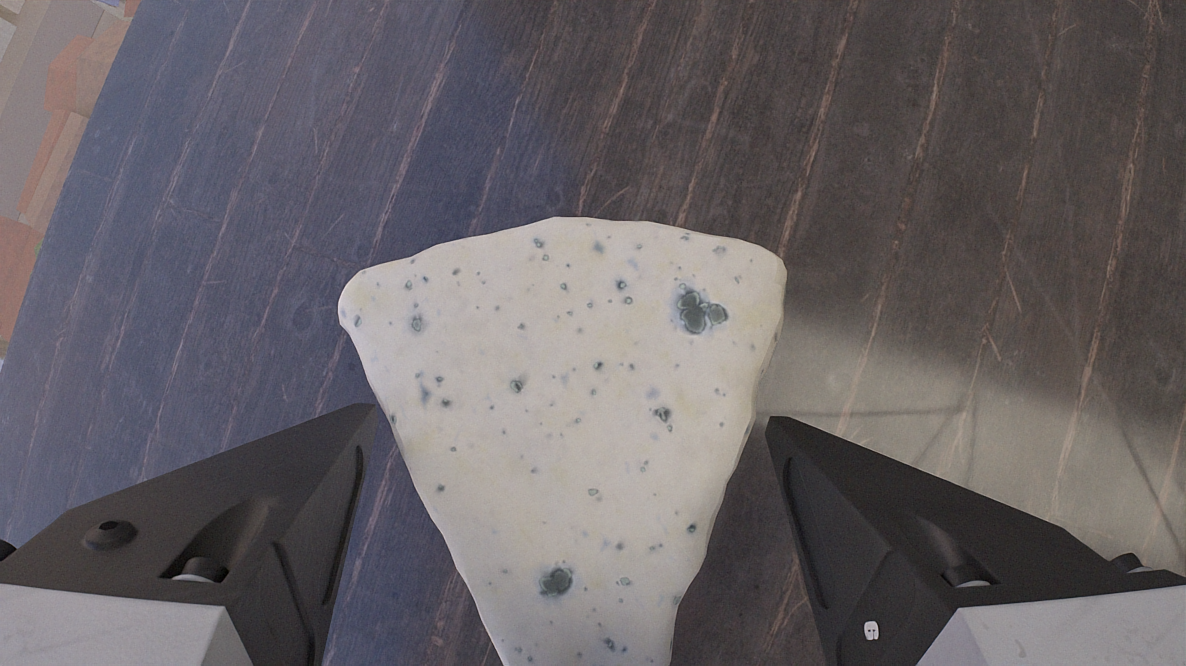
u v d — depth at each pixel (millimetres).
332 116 305
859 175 255
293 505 86
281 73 315
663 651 107
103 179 331
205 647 58
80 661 55
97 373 315
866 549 91
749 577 244
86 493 308
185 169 319
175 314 309
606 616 108
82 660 55
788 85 265
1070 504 225
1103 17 242
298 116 309
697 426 113
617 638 107
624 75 279
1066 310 233
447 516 113
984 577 79
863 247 251
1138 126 235
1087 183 237
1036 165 241
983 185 245
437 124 293
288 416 290
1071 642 65
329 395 287
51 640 56
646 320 117
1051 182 240
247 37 322
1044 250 237
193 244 312
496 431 115
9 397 327
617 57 281
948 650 70
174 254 314
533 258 119
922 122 252
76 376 318
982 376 237
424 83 297
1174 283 226
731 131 267
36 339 328
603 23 284
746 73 269
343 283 293
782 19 269
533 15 291
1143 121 234
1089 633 66
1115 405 225
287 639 82
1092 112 239
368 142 299
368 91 303
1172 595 70
